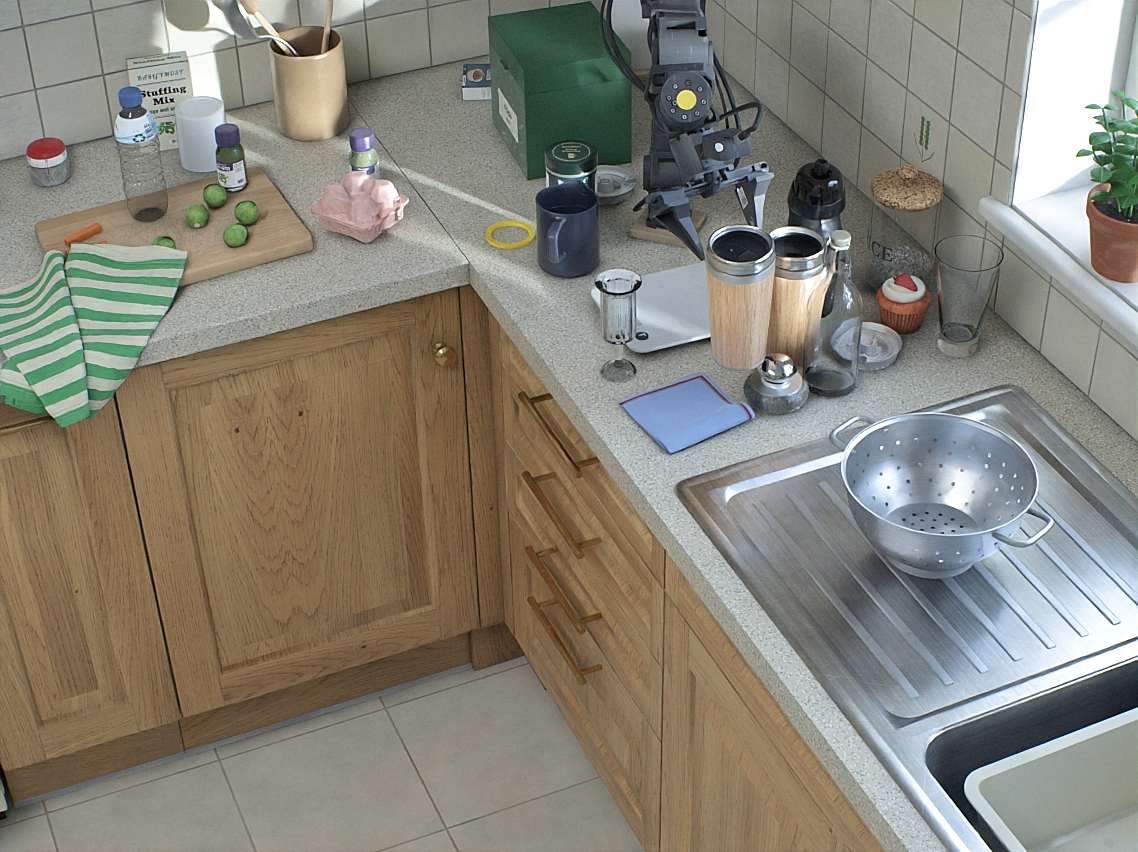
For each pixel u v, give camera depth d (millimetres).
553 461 2757
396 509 2996
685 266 2683
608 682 2774
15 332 2580
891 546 2116
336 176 2938
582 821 3073
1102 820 2091
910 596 2160
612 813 3086
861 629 2115
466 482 3023
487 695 3305
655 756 2658
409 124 3070
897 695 2035
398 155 2988
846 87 2830
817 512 2282
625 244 2766
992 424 2416
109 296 2636
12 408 2600
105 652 2921
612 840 3040
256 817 3087
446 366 2874
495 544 3124
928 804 1901
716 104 3110
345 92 3025
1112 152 2296
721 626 2178
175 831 3063
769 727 2226
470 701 3294
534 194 2884
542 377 2558
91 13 2925
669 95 2245
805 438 2392
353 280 2700
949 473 2259
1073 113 2463
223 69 3074
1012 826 2029
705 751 2461
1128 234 2292
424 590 3128
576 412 2463
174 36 3005
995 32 2425
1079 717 2077
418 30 3182
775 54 3016
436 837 3050
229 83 3093
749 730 2290
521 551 3024
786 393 2419
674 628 2444
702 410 2430
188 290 2686
